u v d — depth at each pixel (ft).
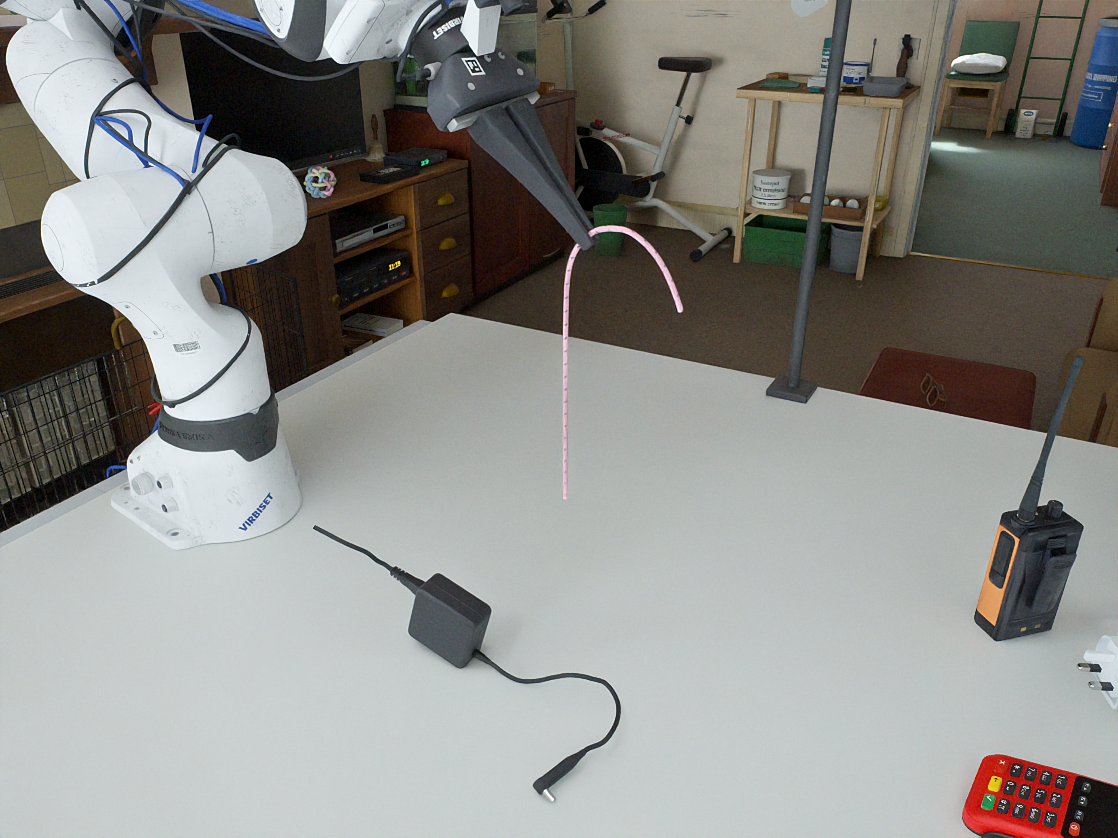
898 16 13.088
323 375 4.565
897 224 14.193
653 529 3.312
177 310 2.832
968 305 12.377
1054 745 2.401
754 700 2.544
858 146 14.058
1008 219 16.570
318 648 2.732
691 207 15.670
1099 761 2.353
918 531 3.306
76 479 6.880
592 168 15.183
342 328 10.702
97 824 2.172
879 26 13.253
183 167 2.828
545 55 14.863
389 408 4.207
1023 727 2.457
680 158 15.458
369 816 2.195
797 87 13.014
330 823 2.177
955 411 6.587
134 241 2.658
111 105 2.895
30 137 6.425
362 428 4.025
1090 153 22.411
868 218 12.925
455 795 2.251
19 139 6.360
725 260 14.226
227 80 8.411
